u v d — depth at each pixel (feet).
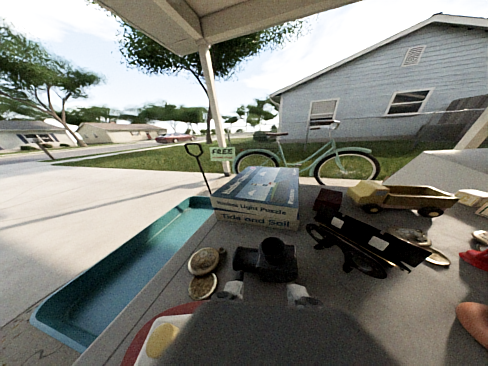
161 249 2.327
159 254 2.232
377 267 0.506
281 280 0.550
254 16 4.027
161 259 2.139
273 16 3.921
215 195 0.951
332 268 0.642
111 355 0.422
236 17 4.146
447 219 0.912
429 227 0.853
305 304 0.237
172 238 2.560
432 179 1.832
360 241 0.698
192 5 3.958
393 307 0.494
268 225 0.927
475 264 0.614
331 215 0.814
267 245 0.593
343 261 0.672
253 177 1.270
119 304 1.592
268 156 5.569
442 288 0.542
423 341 0.415
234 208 0.933
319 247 0.746
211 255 0.712
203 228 0.962
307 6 3.655
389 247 0.608
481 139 4.113
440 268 0.615
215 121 6.217
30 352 1.686
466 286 0.544
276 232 0.885
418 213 0.954
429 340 0.416
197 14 4.267
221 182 7.008
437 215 0.908
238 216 0.955
